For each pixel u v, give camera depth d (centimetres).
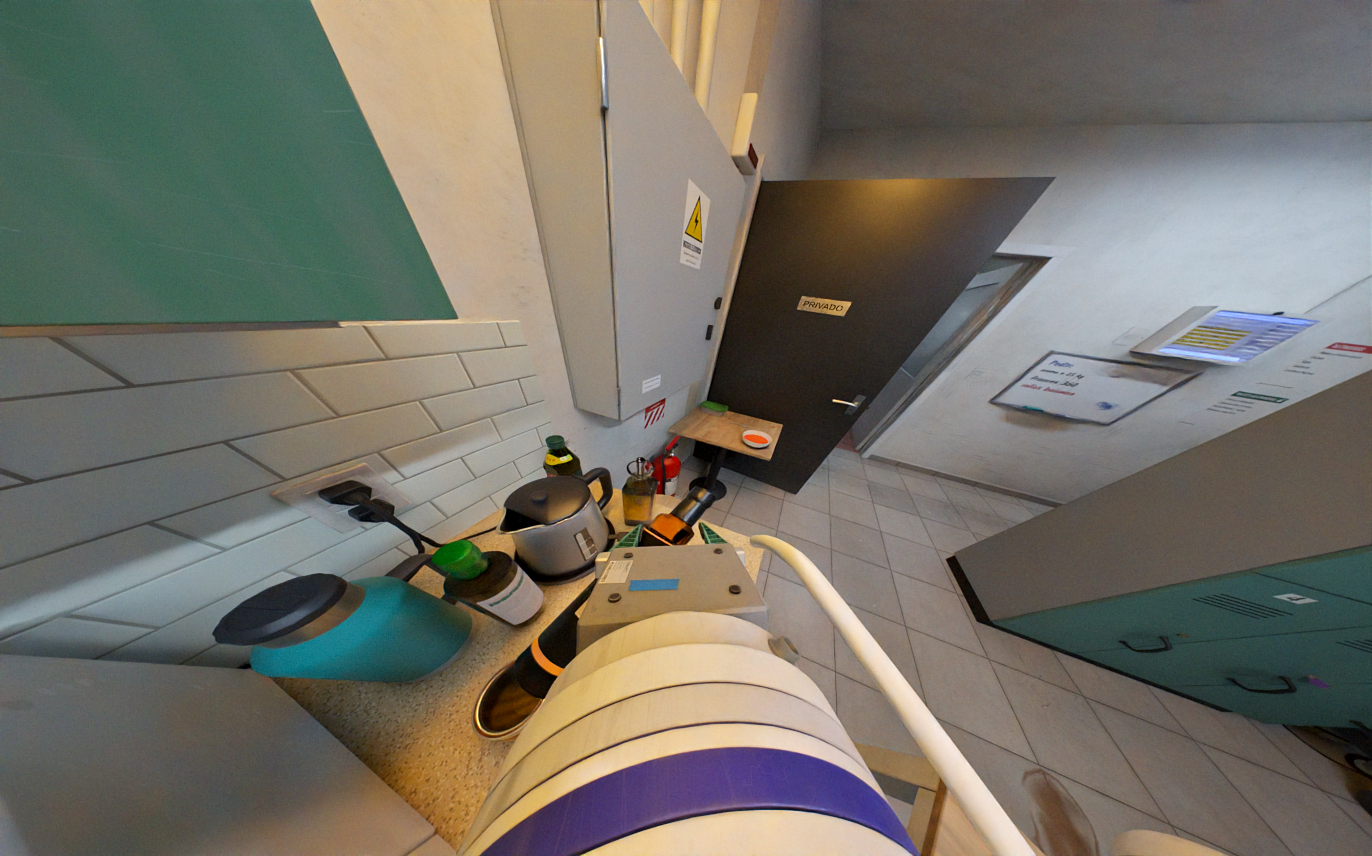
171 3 6.1
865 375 124.5
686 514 26.3
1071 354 160.6
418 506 42.1
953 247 89.3
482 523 53.7
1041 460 204.2
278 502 28.8
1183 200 118.0
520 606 33.5
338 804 21.0
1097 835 73.8
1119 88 97.3
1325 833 79.7
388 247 10.5
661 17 42.6
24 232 5.8
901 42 92.6
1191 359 145.3
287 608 19.3
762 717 5.6
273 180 7.9
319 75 7.9
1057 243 137.6
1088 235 132.7
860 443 264.5
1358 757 94.1
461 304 36.1
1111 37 82.1
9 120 5.4
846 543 157.2
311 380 27.2
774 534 156.0
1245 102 95.7
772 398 154.1
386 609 24.4
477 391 42.3
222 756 19.7
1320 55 79.0
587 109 29.3
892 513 187.7
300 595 20.4
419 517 43.0
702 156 45.5
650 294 49.8
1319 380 134.7
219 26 6.5
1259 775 89.4
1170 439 169.6
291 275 8.9
